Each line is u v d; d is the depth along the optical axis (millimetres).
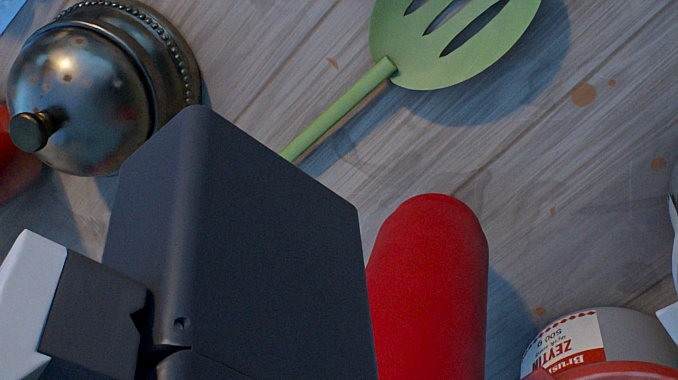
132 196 92
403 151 365
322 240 100
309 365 82
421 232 281
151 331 71
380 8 328
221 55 365
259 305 81
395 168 370
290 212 97
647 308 373
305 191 103
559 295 381
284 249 91
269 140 379
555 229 365
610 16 315
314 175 382
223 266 80
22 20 381
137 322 79
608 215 355
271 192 96
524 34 327
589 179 350
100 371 60
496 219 370
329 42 349
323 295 93
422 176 369
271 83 365
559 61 328
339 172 378
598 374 310
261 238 88
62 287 65
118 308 68
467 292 252
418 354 208
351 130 367
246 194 91
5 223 447
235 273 81
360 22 341
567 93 334
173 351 69
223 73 369
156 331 70
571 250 368
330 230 103
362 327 96
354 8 339
